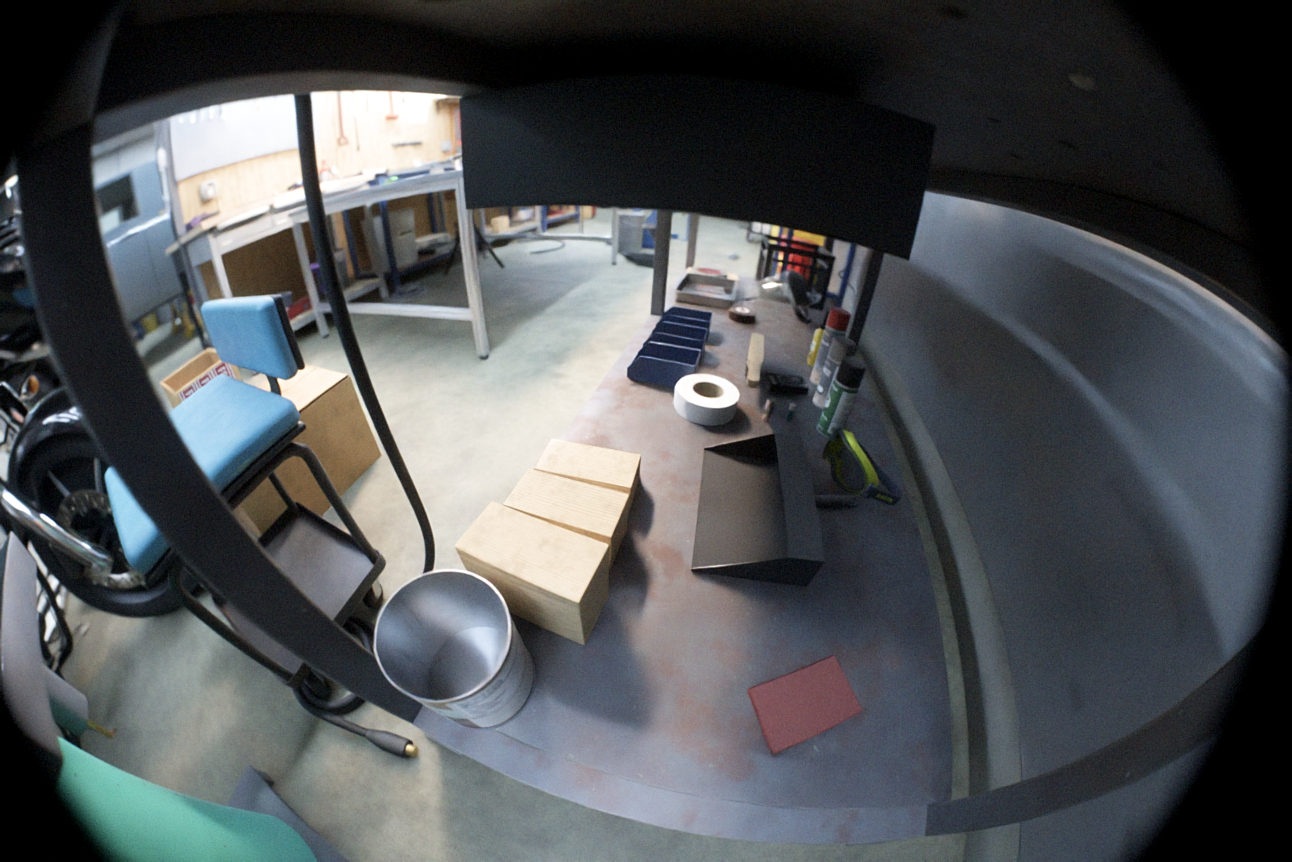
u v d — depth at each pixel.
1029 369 0.549
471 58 0.237
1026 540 0.489
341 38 0.122
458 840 0.357
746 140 0.268
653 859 0.361
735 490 0.737
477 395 1.343
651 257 2.958
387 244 2.204
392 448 0.447
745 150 0.274
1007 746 0.313
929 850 0.268
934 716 0.356
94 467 0.292
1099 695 0.177
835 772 0.328
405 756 0.444
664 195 0.322
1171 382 0.161
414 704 0.378
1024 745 0.276
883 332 1.495
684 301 1.593
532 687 0.431
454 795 0.421
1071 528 0.369
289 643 0.208
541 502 0.585
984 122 0.201
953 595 0.688
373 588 0.664
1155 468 0.192
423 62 0.195
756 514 0.688
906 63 0.166
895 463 0.809
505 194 0.362
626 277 2.587
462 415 1.245
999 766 0.302
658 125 0.281
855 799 0.291
